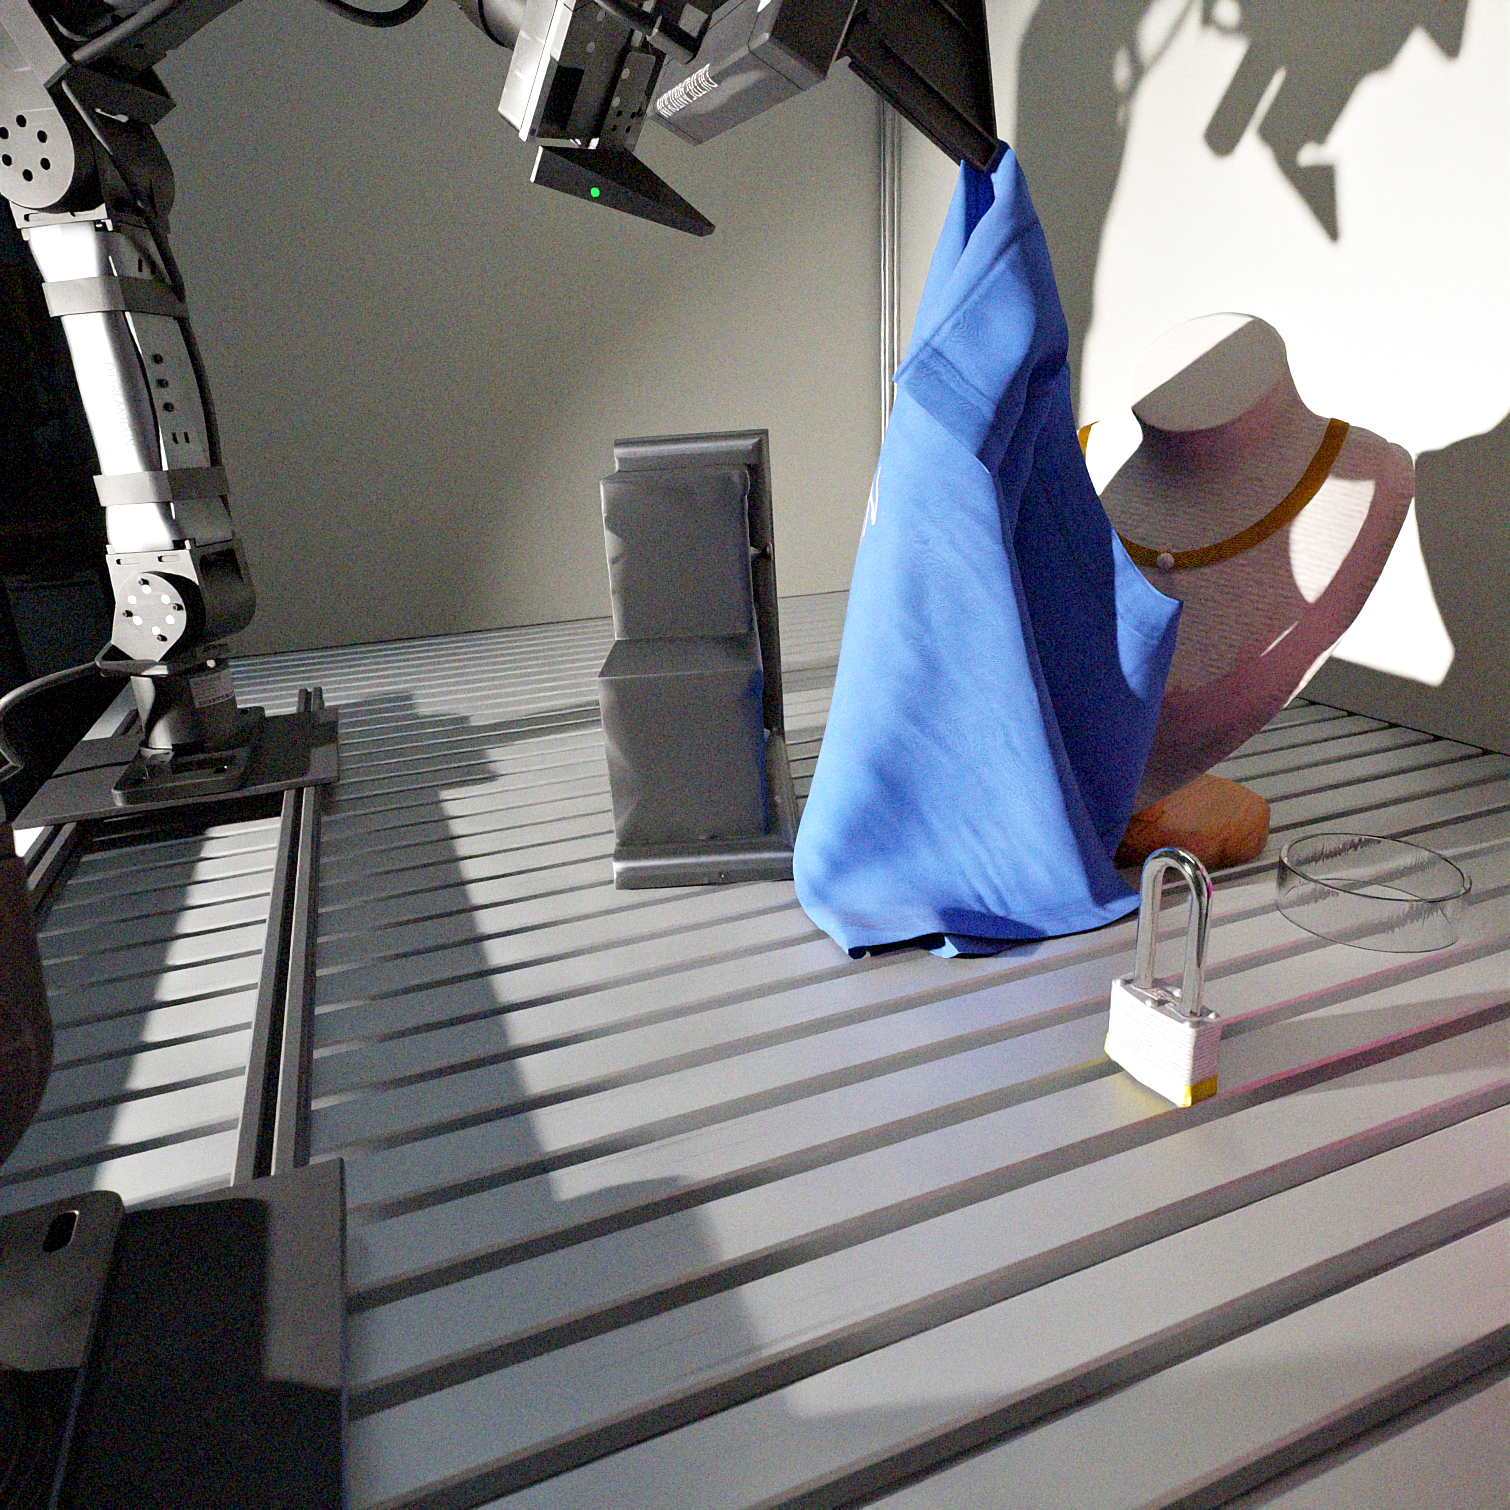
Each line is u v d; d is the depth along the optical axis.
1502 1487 0.239
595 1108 0.384
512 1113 0.393
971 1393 0.267
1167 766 0.559
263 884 0.588
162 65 1.018
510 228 1.171
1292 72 0.777
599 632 1.243
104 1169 0.364
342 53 1.068
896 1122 0.371
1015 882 0.515
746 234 1.269
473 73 1.116
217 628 0.692
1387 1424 0.267
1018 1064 0.399
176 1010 0.462
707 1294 0.312
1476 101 0.660
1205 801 0.598
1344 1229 0.314
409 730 0.875
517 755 0.798
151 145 0.641
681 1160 0.356
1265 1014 0.429
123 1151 0.378
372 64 1.080
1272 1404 0.261
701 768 0.560
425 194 1.131
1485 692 0.713
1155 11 0.887
